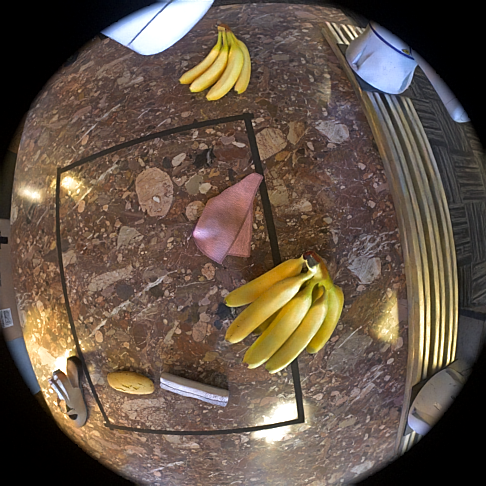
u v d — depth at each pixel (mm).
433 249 340
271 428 361
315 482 350
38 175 387
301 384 367
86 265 377
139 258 378
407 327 372
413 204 345
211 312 374
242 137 390
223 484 350
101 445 352
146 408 362
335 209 384
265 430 361
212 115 392
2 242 391
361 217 383
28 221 381
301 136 391
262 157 388
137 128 391
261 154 388
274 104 394
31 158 390
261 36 406
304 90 397
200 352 370
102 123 392
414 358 343
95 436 354
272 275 335
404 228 366
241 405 364
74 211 382
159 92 396
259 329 318
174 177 385
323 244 380
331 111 394
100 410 359
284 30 409
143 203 383
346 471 351
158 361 368
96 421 357
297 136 390
